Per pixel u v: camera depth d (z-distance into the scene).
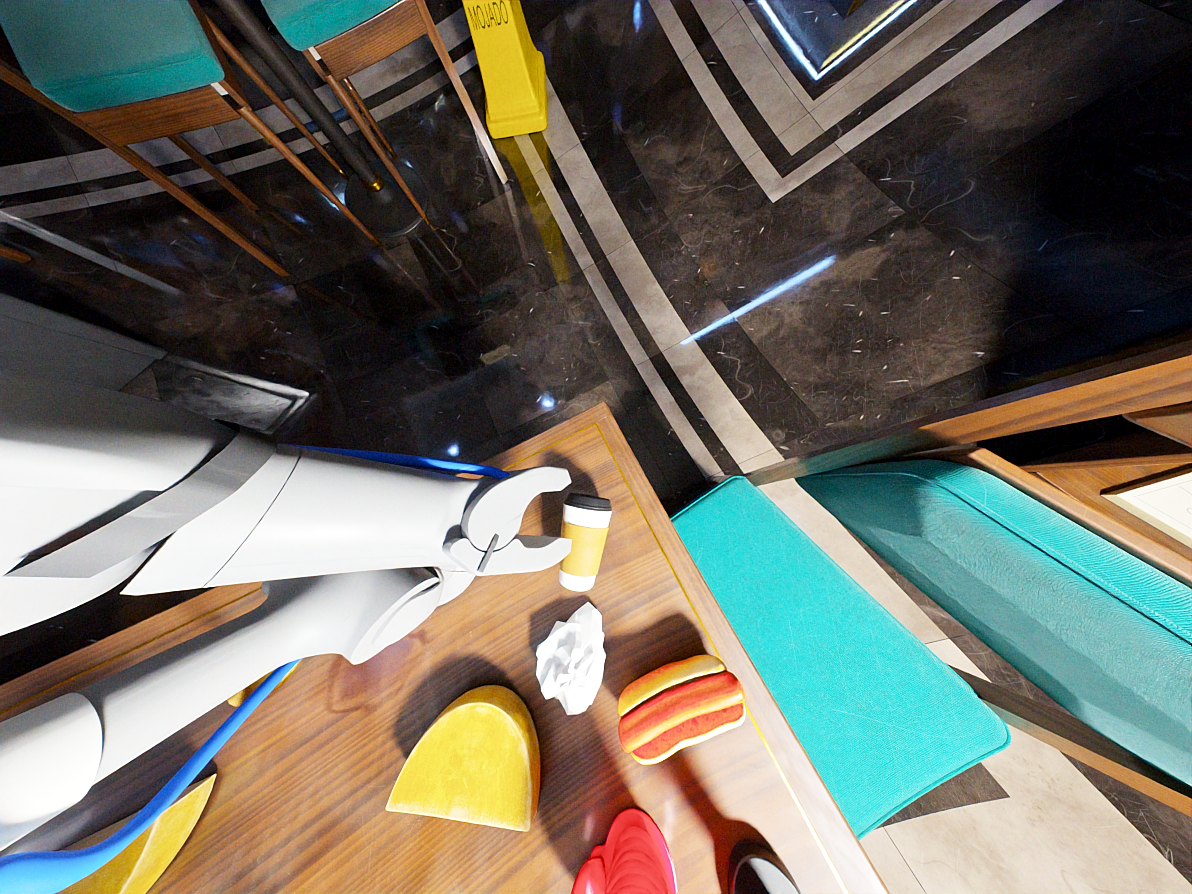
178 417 0.141
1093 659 0.335
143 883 0.346
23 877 0.171
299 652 0.238
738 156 1.382
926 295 1.130
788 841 0.294
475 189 1.578
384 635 0.258
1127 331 1.039
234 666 0.214
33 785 0.174
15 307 1.311
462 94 1.316
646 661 0.329
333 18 1.127
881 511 0.392
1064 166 1.168
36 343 1.366
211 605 0.417
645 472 1.113
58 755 0.178
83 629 1.273
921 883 0.843
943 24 1.346
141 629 0.421
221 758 0.375
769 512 0.594
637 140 1.490
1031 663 0.413
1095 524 0.285
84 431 0.118
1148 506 0.854
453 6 1.799
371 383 1.399
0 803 0.170
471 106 1.345
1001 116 1.236
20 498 0.112
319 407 1.398
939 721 0.512
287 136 1.768
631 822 0.306
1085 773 0.855
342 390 1.407
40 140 1.861
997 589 0.349
